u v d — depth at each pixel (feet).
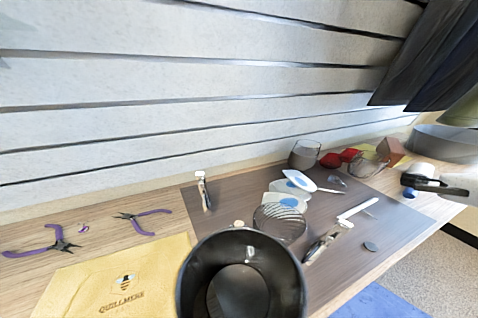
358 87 1.541
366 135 2.521
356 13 1.033
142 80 0.814
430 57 1.196
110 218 1.151
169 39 0.750
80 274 0.827
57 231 1.027
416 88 1.416
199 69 0.885
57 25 0.596
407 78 1.274
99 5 0.604
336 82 1.377
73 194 1.086
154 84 0.847
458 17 1.029
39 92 0.695
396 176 1.682
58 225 1.074
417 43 1.078
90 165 1.000
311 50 1.081
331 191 1.420
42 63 0.643
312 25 1.007
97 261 0.887
